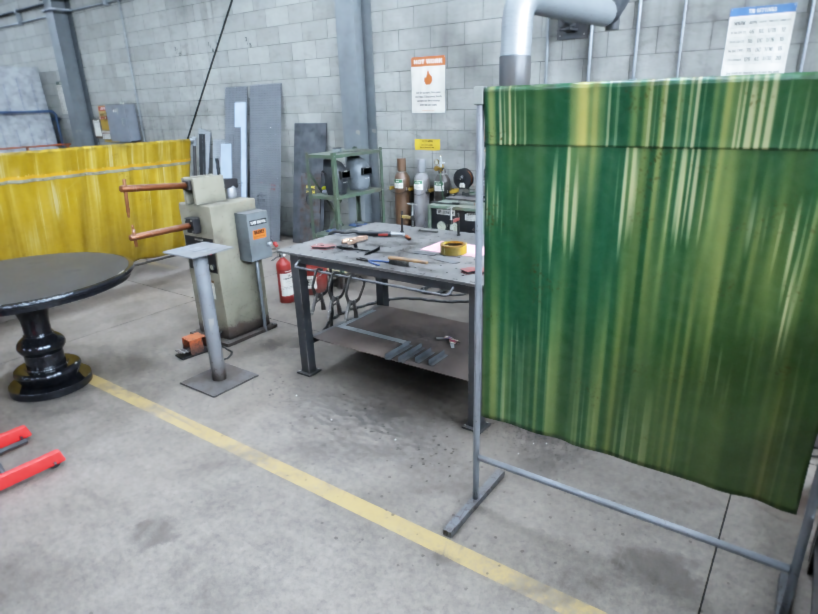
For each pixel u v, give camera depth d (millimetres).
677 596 2054
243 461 2918
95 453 3026
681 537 2327
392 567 2222
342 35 6087
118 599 2115
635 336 1908
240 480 2770
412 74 6077
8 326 4887
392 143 6497
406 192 6394
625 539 2326
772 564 1856
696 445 1899
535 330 2116
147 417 3366
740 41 4357
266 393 3604
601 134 1769
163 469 2873
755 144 1548
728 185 1618
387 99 6358
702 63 4544
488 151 2013
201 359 4124
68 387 3658
